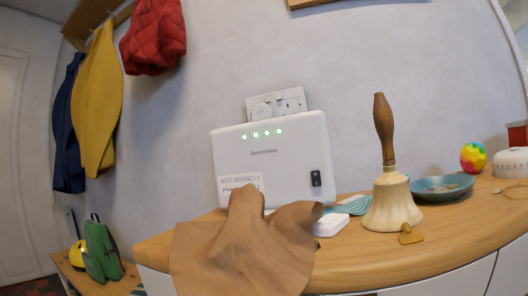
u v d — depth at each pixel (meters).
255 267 0.157
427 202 0.235
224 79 0.579
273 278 0.145
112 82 0.715
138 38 0.479
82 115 0.653
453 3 0.360
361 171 0.460
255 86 0.549
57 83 1.187
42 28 0.968
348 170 0.470
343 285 0.140
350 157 0.469
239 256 0.168
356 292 0.137
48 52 1.119
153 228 0.663
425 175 0.407
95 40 0.667
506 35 0.281
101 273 0.470
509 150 0.193
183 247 0.206
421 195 0.230
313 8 0.503
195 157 0.602
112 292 0.440
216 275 0.170
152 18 0.534
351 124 0.471
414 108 0.421
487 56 0.331
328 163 0.308
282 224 0.200
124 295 0.443
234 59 0.572
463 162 0.287
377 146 0.450
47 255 0.882
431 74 0.404
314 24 0.502
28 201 0.863
